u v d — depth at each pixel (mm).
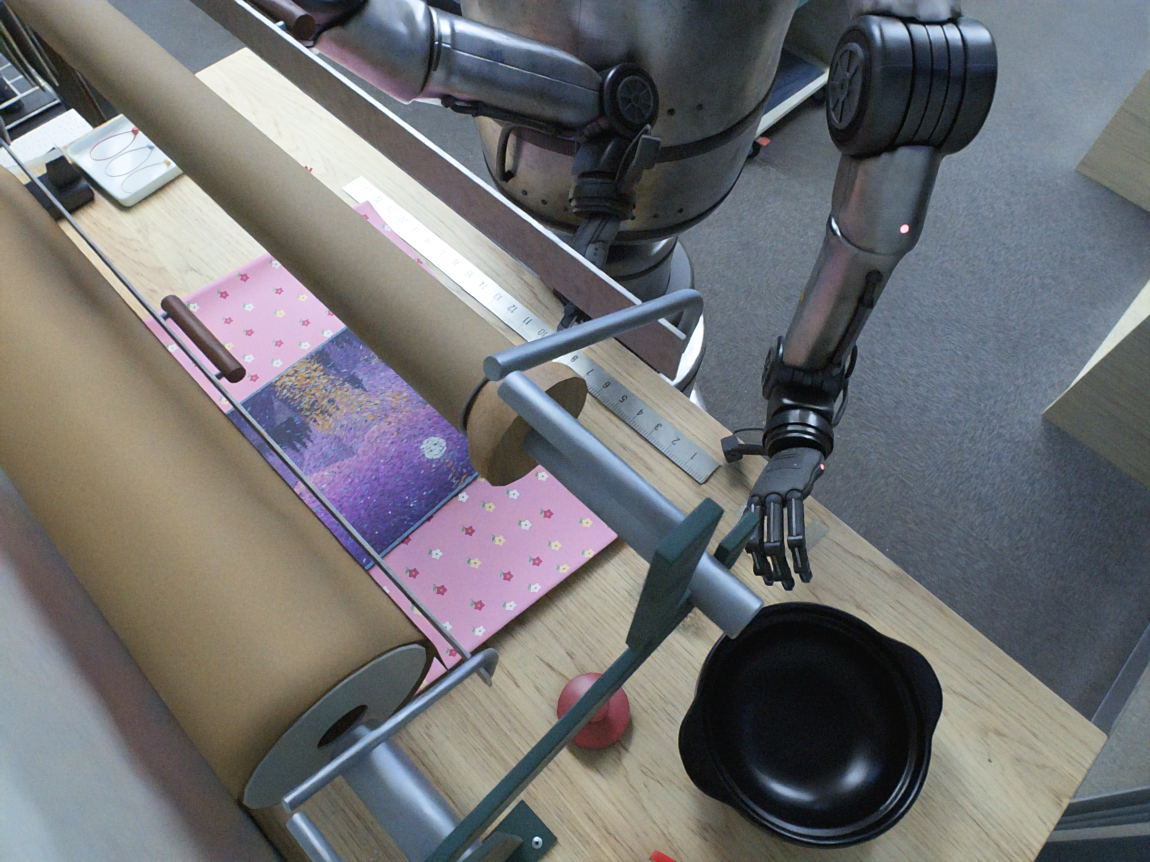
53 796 397
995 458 1841
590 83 680
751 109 847
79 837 388
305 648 428
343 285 344
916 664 660
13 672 467
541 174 887
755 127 901
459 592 754
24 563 643
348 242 349
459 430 329
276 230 363
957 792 669
